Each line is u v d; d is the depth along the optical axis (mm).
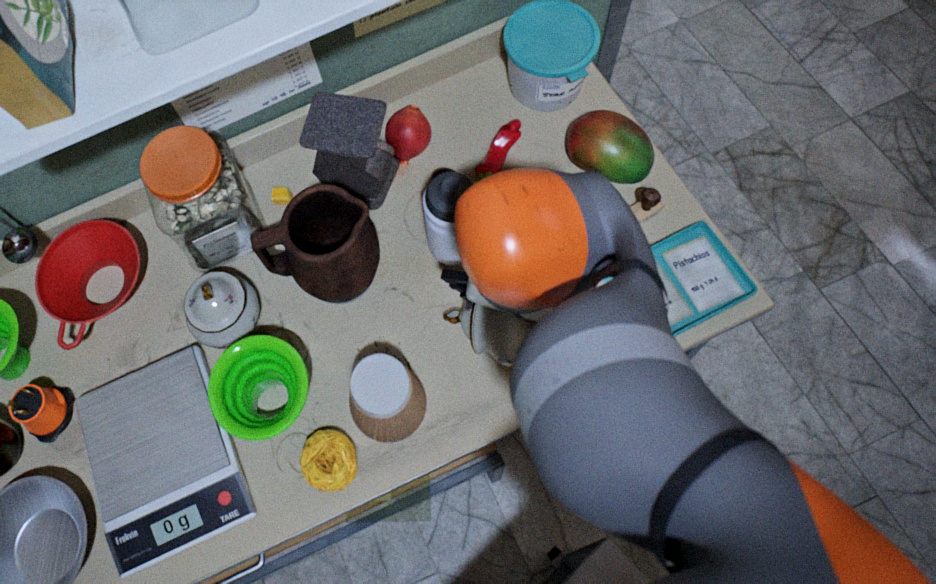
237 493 1033
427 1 1168
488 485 1793
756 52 2212
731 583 436
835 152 2037
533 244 697
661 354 568
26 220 1217
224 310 1086
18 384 1181
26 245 1170
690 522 494
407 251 1185
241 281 1144
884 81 2109
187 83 782
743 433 508
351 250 1023
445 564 1731
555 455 557
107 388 1112
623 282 644
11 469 1122
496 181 730
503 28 1266
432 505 1791
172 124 1168
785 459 497
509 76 1256
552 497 1760
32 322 1226
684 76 2211
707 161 2080
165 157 1066
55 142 775
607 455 529
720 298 1075
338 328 1145
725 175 2054
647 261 676
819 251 1924
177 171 1053
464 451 1039
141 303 1213
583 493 544
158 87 781
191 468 1042
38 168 1129
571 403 556
